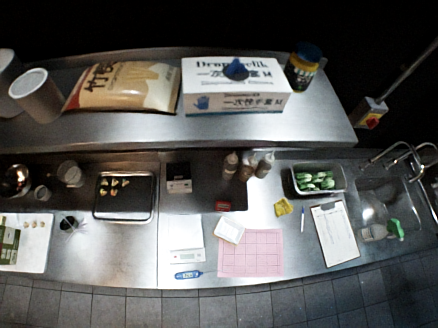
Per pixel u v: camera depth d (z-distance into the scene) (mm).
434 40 402
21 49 415
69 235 813
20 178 907
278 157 1039
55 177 939
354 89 624
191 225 857
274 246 856
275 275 796
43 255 743
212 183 984
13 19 346
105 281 741
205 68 391
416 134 899
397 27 408
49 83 353
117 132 391
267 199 961
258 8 398
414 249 857
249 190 978
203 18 419
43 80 337
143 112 418
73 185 866
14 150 373
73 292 1371
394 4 359
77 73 476
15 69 345
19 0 316
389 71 541
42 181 922
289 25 434
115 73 400
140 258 802
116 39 444
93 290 1398
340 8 384
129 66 412
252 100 391
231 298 1459
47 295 1331
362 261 829
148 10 389
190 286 764
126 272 768
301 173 977
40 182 918
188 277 764
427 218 943
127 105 391
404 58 491
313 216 927
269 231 887
